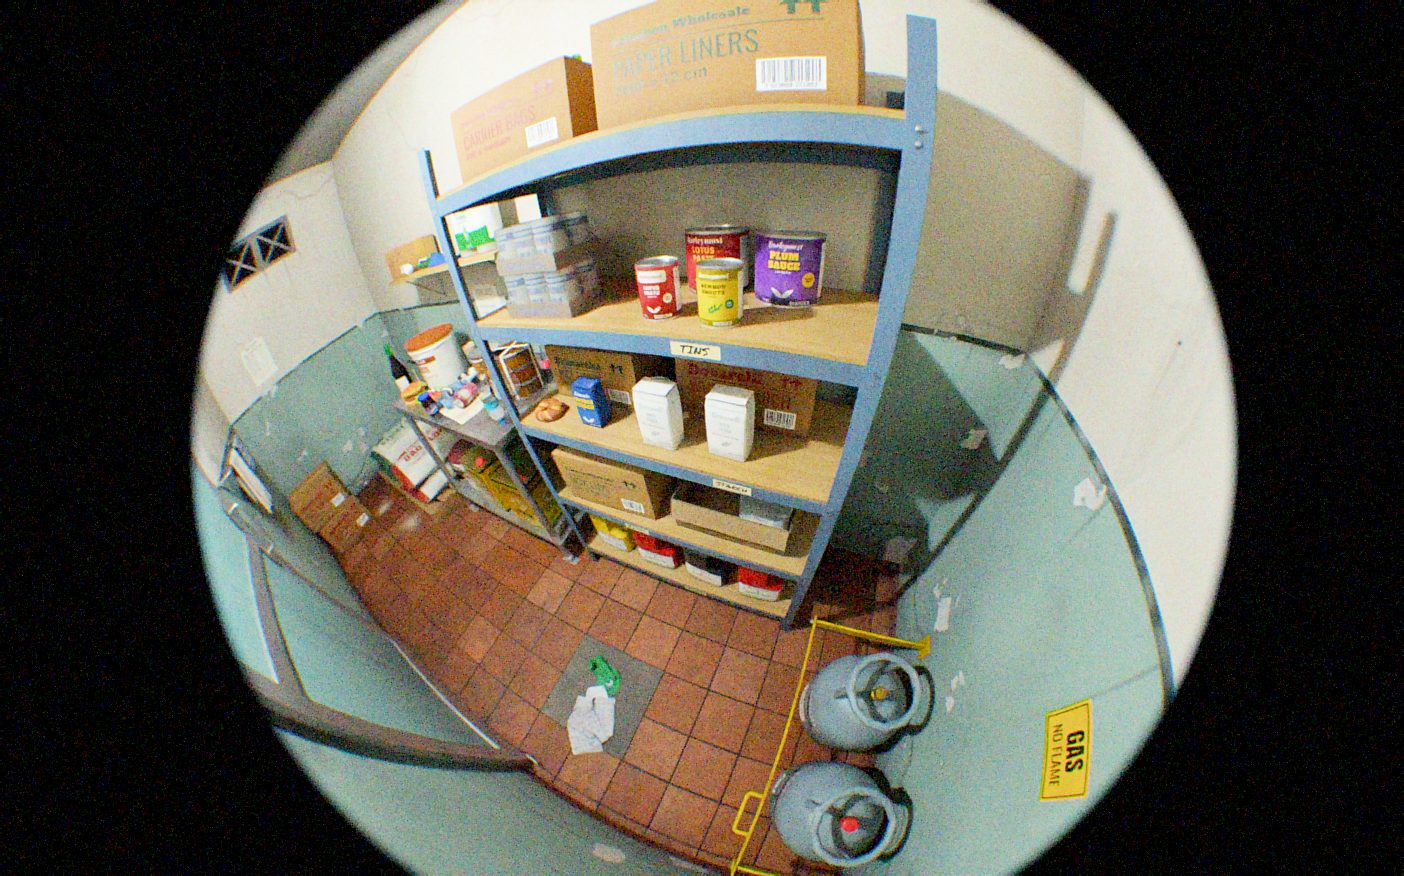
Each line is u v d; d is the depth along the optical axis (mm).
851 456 625
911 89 227
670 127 355
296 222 899
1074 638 332
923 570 1146
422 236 1068
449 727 743
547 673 1220
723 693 1176
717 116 330
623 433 951
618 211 868
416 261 1088
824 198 675
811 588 1506
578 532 1469
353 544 1651
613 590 1536
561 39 498
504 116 412
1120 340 333
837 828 498
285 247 908
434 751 519
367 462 1969
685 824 787
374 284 1587
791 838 530
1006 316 663
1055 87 239
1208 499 134
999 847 197
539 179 761
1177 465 200
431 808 319
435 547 1693
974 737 466
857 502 1301
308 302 1226
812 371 544
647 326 624
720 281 534
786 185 685
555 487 1307
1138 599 224
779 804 631
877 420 1029
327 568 1159
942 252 645
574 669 1242
